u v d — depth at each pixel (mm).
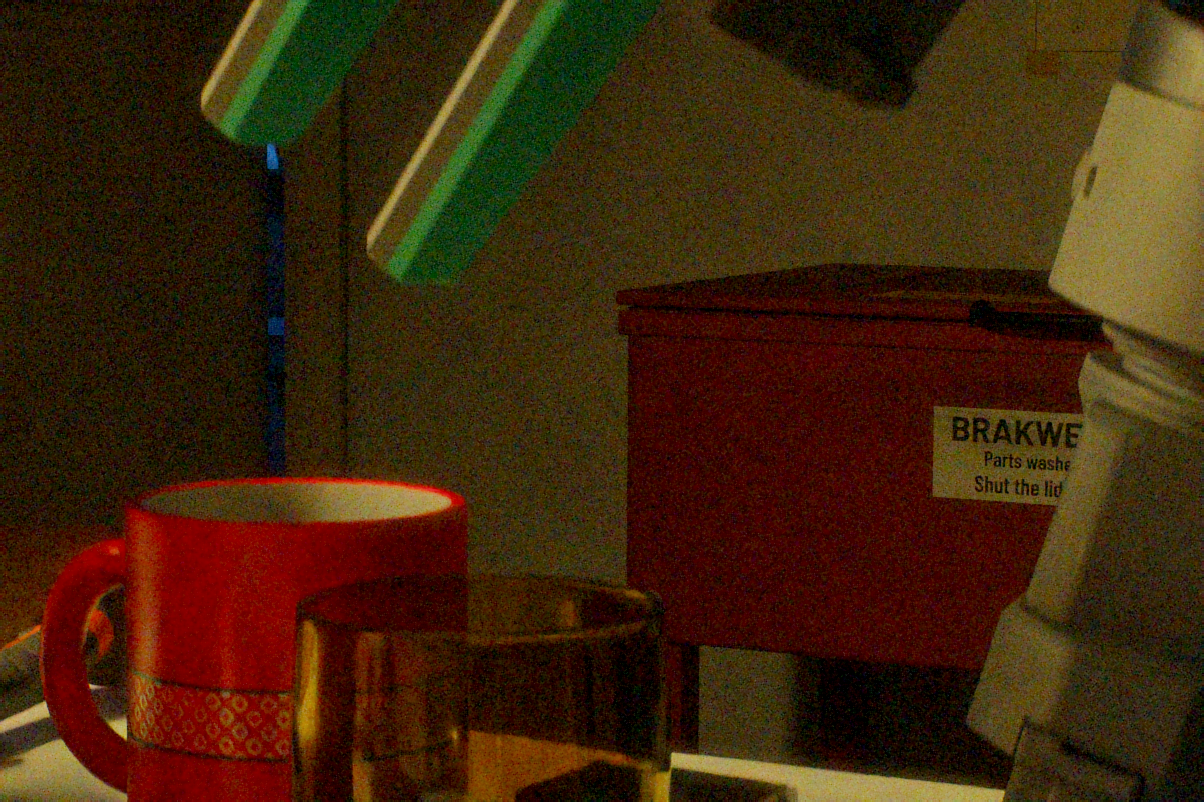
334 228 3198
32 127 2840
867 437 2421
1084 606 571
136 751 723
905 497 2411
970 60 2885
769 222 2993
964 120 2893
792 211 2981
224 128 467
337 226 3196
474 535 3176
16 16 2809
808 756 3027
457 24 3130
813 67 423
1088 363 599
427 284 3174
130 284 3002
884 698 2985
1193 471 563
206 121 3114
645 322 2497
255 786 702
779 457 2457
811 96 2961
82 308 2929
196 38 3089
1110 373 588
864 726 2895
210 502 763
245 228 3193
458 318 3161
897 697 2978
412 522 708
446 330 3169
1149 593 567
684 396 2490
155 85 3025
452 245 464
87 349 2940
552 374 3117
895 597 2423
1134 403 581
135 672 721
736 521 2480
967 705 2946
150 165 3024
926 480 2402
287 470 3252
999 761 2937
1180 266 563
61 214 2890
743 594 2483
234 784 703
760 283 2598
